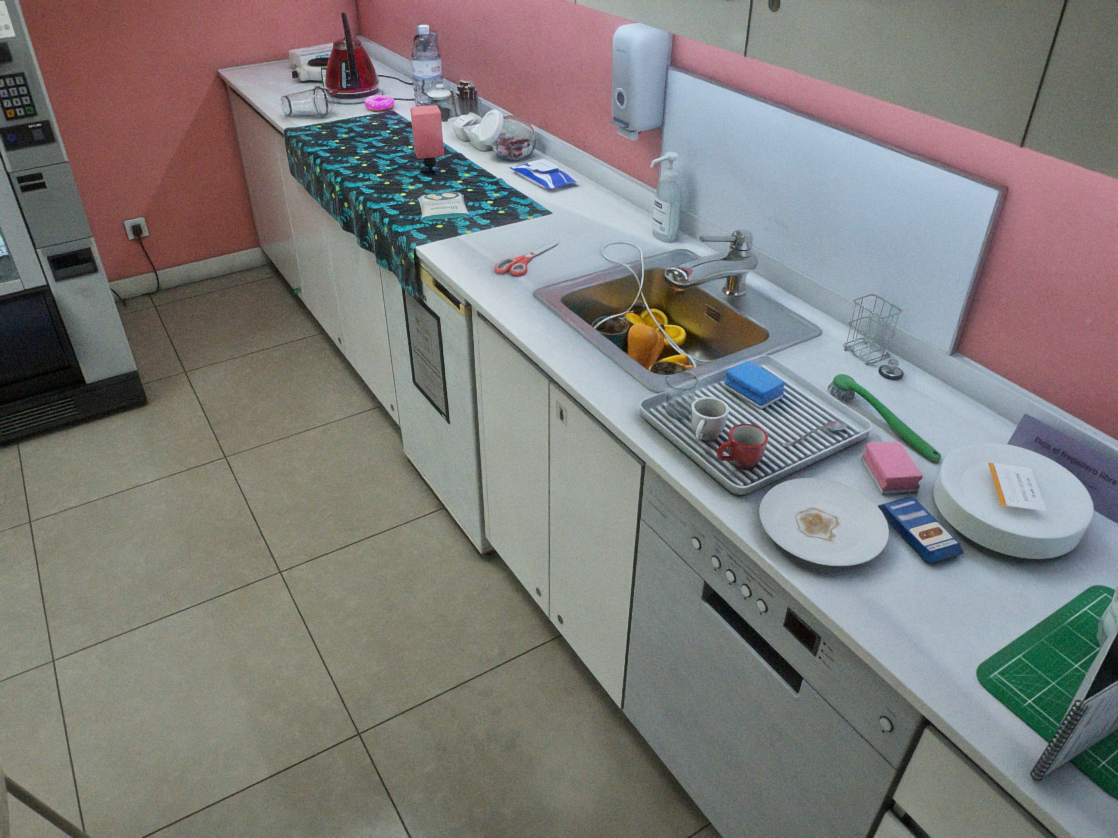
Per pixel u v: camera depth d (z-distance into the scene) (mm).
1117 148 913
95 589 2321
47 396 2811
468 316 1950
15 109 2351
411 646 2176
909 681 1053
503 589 2335
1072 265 1323
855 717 1182
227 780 1870
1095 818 904
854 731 1196
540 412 1784
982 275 1467
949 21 1034
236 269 3868
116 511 2577
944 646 1096
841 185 1652
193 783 1863
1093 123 927
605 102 2262
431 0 2950
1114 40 881
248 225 3808
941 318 1549
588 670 2119
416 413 2514
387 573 2380
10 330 2591
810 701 1266
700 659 1518
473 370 2041
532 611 2272
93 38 3119
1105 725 946
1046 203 1327
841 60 1192
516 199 2299
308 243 3060
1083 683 990
